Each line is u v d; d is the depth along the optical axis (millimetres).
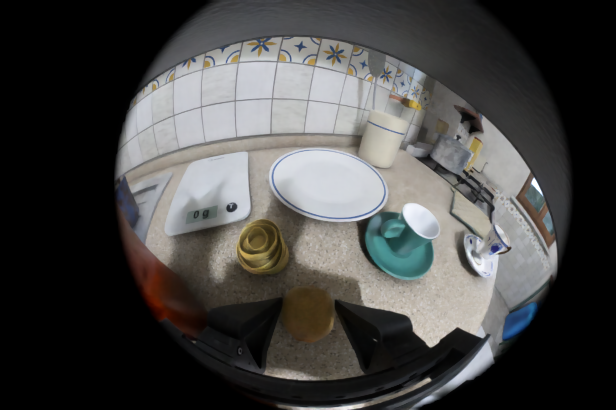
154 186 109
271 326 57
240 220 152
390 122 319
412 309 117
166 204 112
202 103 175
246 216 158
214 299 72
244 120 274
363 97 399
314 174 288
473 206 351
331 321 79
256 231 130
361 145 406
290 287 120
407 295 133
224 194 169
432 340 76
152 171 124
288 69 248
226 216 143
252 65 196
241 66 182
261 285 111
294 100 312
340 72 314
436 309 114
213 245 120
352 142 487
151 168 118
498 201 947
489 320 414
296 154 323
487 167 1051
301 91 305
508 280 611
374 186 293
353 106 406
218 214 140
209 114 205
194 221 114
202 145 233
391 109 481
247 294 96
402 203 289
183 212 113
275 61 219
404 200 300
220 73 160
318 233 188
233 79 192
